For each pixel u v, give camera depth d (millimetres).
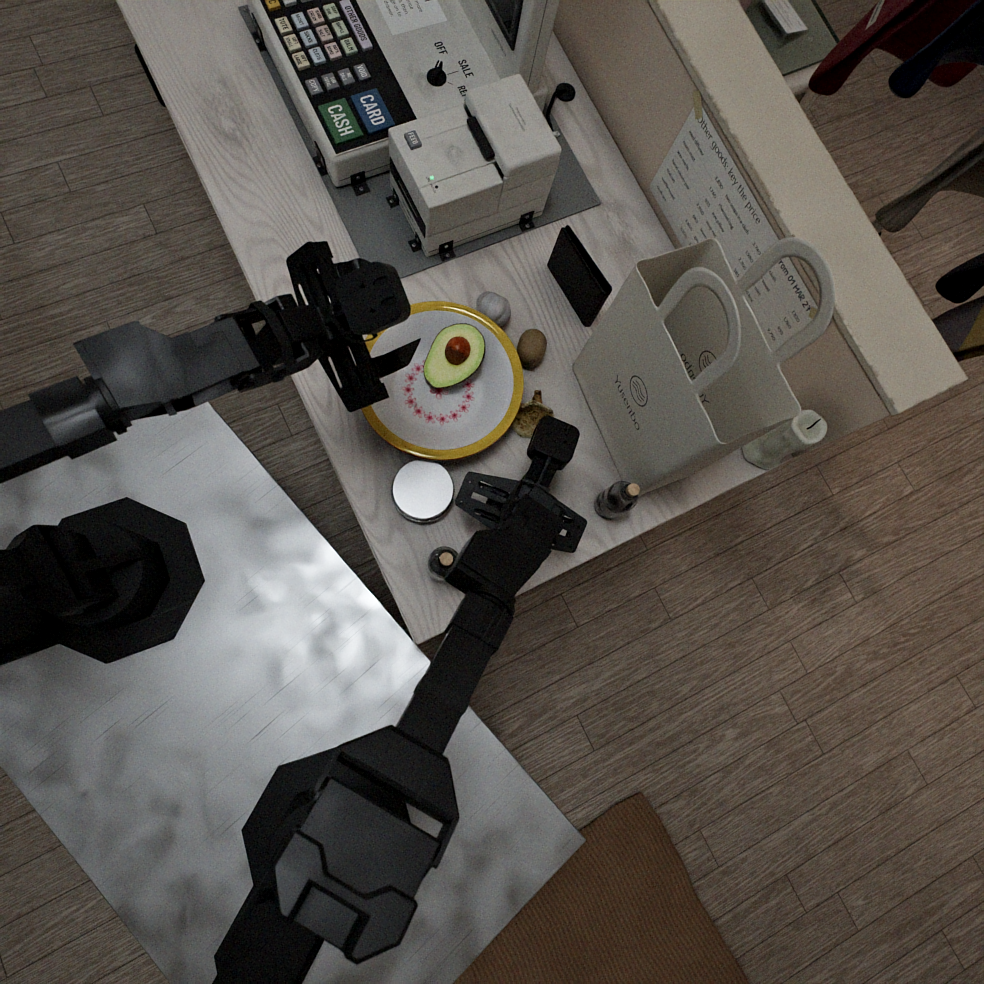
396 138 780
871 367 704
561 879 1591
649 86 836
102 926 1464
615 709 1696
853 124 2172
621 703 1701
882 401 711
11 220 1760
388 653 837
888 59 2242
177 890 755
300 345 501
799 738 1740
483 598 527
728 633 1774
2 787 1493
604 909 1591
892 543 1887
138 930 743
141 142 1851
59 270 1749
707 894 1633
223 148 869
